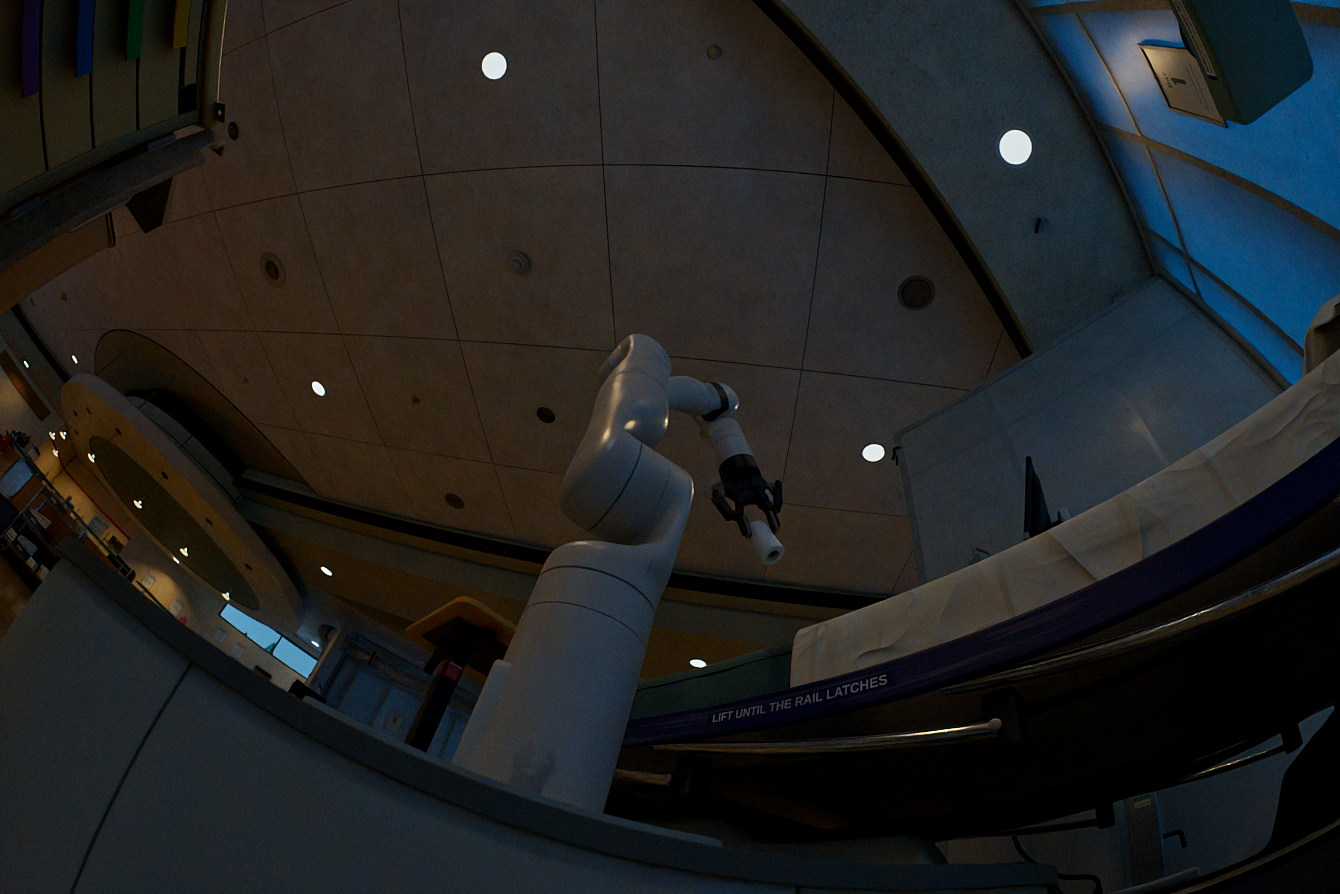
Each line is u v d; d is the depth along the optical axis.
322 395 4.655
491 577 5.345
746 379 3.622
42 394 6.110
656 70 2.480
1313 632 0.308
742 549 4.762
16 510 2.920
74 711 0.064
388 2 2.340
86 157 0.363
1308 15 0.279
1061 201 1.961
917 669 0.420
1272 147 0.648
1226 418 1.322
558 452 4.437
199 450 5.702
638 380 0.625
